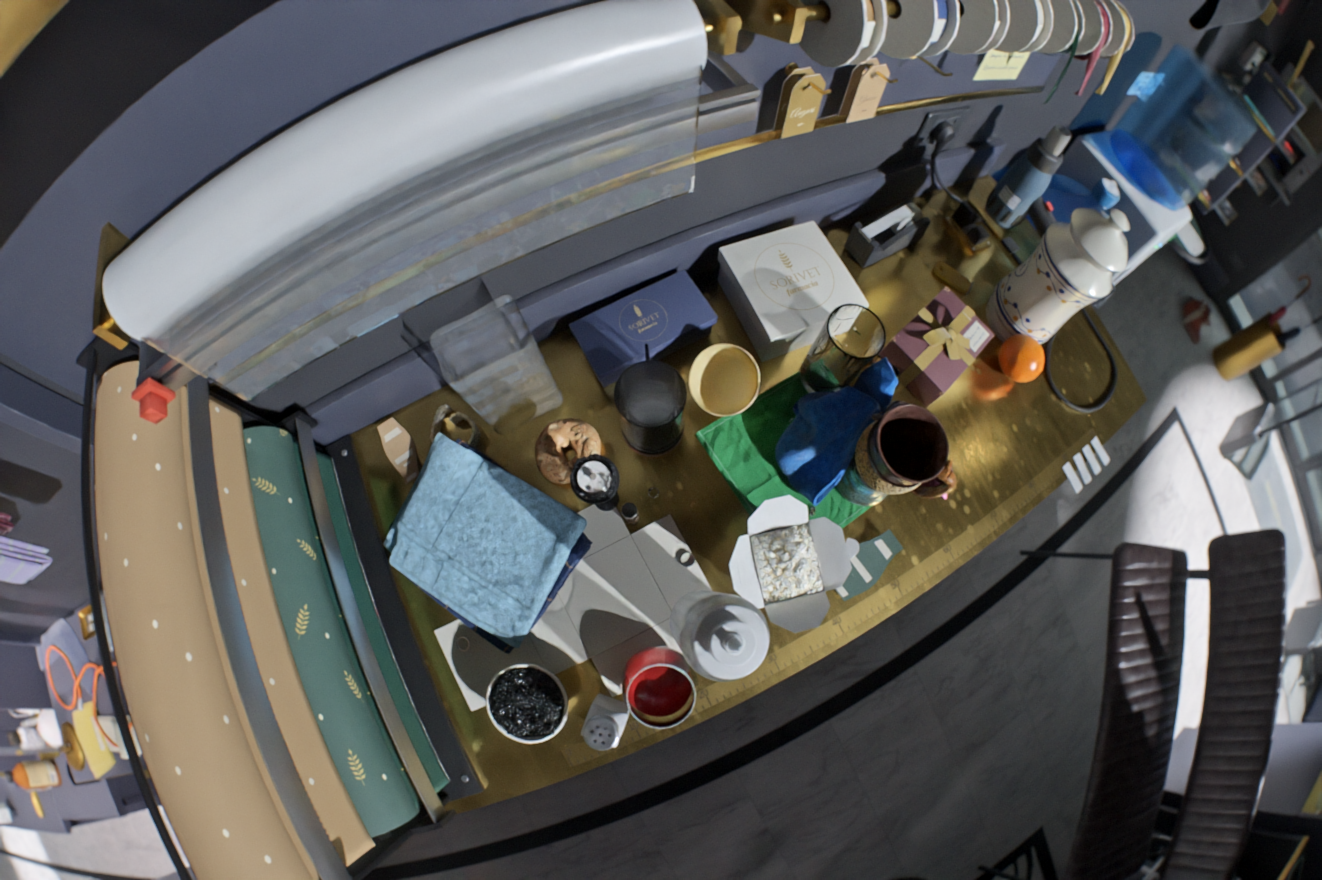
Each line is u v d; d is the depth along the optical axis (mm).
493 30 302
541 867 1223
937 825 1214
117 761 520
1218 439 1586
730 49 300
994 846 1155
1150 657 924
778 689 1404
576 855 1240
